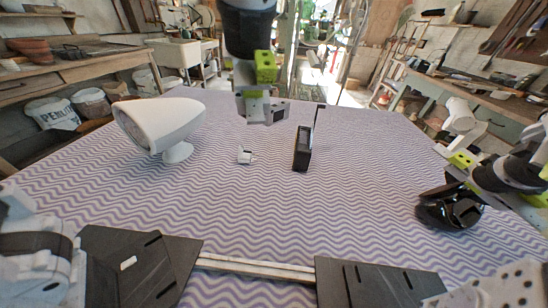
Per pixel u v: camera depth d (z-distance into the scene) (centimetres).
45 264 13.0
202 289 26.7
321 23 160.4
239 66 18.3
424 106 243.3
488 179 29.6
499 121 119.2
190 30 340.0
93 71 132.6
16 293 12.2
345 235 35.7
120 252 26.7
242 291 26.9
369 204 42.6
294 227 36.1
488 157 29.6
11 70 94.4
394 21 369.1
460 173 34.7
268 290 27.3
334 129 72.0
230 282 27.7
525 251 36.5
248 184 44.3
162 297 23.0
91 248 27.6
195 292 26.3
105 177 42.0
